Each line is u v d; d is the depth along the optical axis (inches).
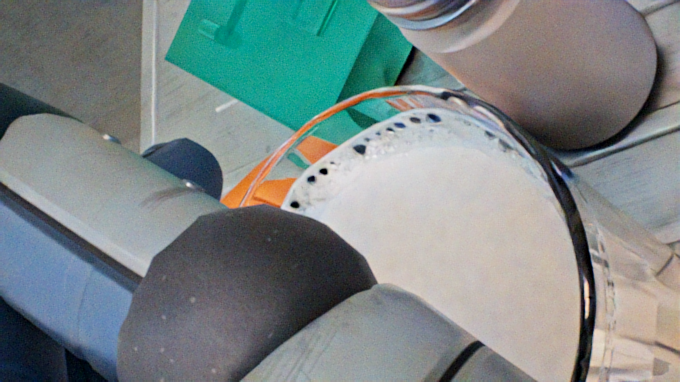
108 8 29.79
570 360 5.10
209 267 2.27
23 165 2.65
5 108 2.79
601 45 9.09
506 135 5.48
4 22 29.92
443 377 2.06
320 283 2.31
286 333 2.20
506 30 8.17
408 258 6.12
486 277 5.65
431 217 6.07
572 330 5.15
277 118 13.26
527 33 8.32
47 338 3.17
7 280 2.62
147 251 2.43
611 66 9.34
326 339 2.12
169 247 2.40
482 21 8.14
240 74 14.15
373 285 2.51
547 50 8.62
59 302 2.49
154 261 2.40
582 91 9.33
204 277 2.26
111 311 2.39
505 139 5.49
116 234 2.47
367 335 2.14
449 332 2.27
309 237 2.42
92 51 32.37
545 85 9.06
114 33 31.34
